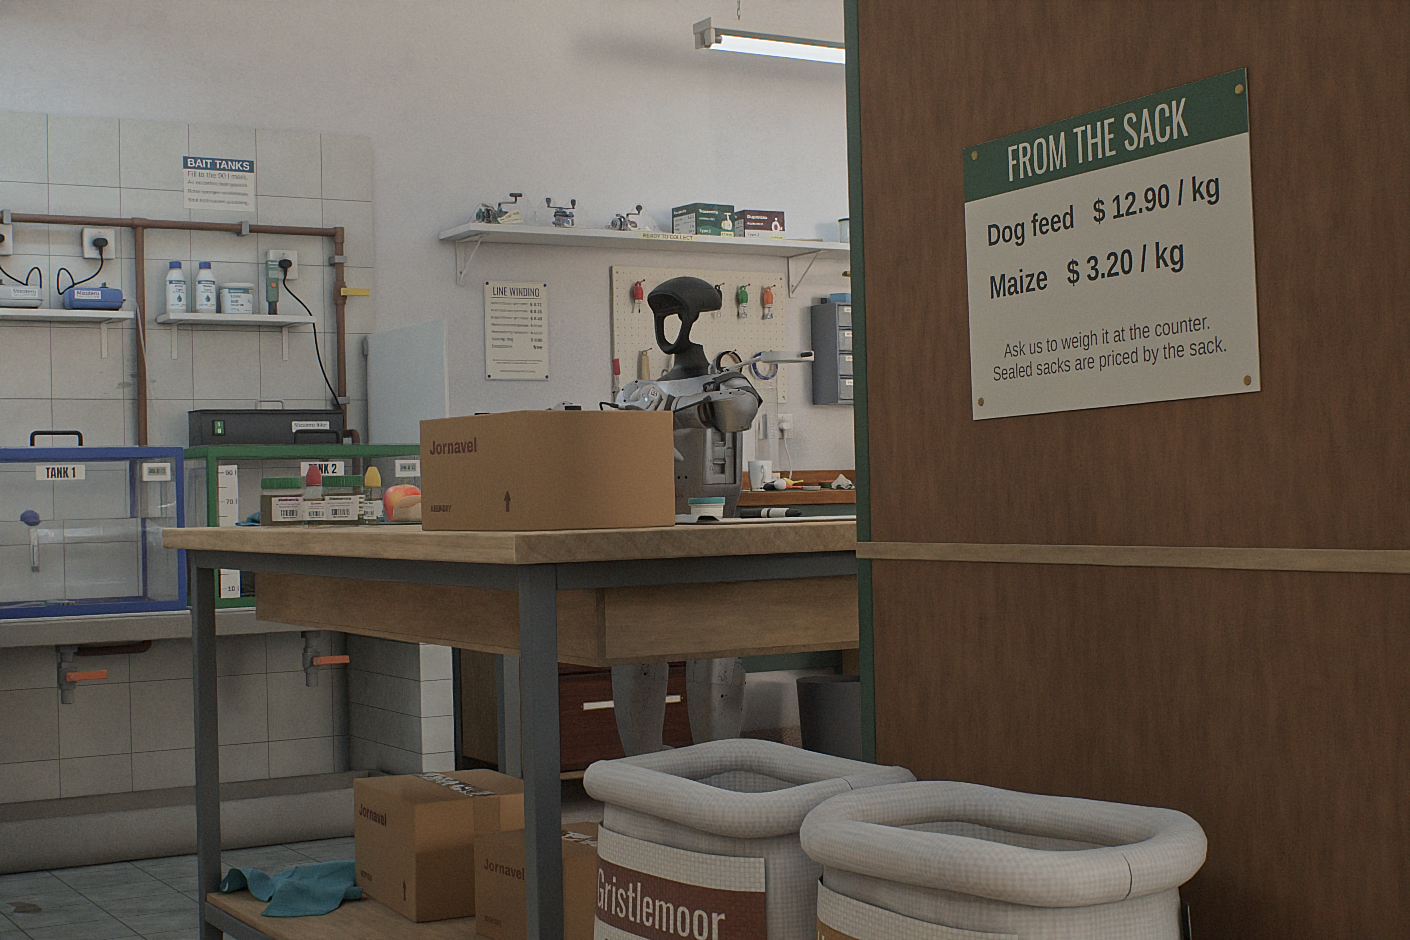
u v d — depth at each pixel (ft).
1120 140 6.416
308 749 19.052
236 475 16.912
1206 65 6.090
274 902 10.951
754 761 7.600
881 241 7.569
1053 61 6.701
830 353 21.876
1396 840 5.506
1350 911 5.650
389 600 9.957
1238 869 6.024
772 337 21.872
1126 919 5.427
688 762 7.585
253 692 18.783
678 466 12.297
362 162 19.460
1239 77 5.963
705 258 21.524
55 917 14.069
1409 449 5.451
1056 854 5.329
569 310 20.656
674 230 21.055
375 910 11.039
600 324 20.842
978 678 7.101
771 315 21.729
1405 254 5.452
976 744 7.116
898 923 5.616
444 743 17.782
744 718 21.660
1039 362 6.779
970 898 5.408
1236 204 5.983
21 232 17.760
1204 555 6.123
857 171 7.692
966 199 7.108
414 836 10.690
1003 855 5.308
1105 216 6.483
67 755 17.875
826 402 21.958
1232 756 6.041
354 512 10.477
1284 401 5.841
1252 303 5.934
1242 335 5.971
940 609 7.287
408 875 10.777
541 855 7.738
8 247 17.597
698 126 21.513
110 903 14.535
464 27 20.103
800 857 6.571
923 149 7.333
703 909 6.627
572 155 20.711
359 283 19.419
